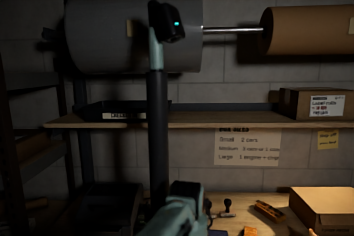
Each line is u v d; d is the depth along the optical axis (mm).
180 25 502
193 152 1092
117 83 1042
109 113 785
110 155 1118
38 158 865
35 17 1001
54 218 1019
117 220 738
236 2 945
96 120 796
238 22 961
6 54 1042
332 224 774
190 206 434
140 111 778
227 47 984
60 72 1012
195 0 658
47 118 1096
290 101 815
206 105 976
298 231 830
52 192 1179
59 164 1143
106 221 741
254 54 984
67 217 929
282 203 1003
